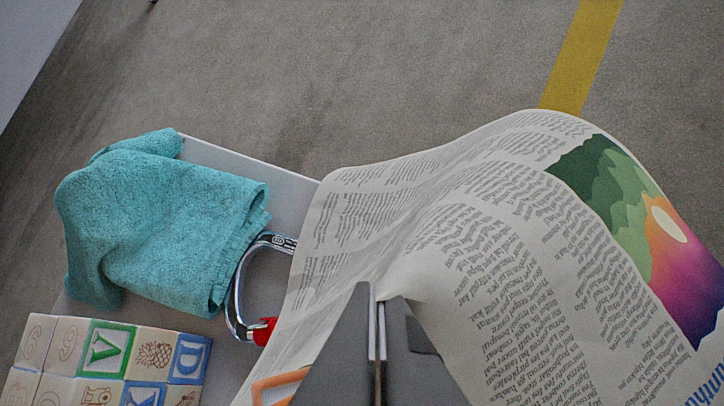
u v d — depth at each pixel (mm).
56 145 2049
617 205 212
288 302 303
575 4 1150
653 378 179
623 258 192
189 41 1856
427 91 1260
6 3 2239
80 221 367
